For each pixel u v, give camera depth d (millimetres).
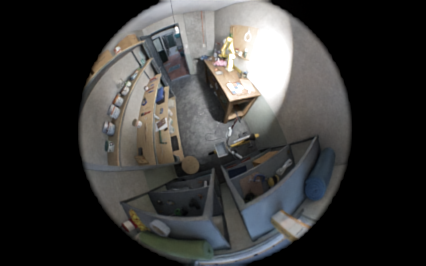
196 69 2313
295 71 344
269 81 759
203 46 1498
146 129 712
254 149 1616
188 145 1653
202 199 537
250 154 1488
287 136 746
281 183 230
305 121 438
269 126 1081
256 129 1492
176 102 2047
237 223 304
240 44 790
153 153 649
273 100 834
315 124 315
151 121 773
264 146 1341
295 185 202
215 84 1910
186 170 1071
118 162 203
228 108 1175
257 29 333
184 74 2546
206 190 573
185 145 1651
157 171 907
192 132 1751
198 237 122
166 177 1055
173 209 465
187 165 1099
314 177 121
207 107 1969
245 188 568
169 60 3405
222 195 898
